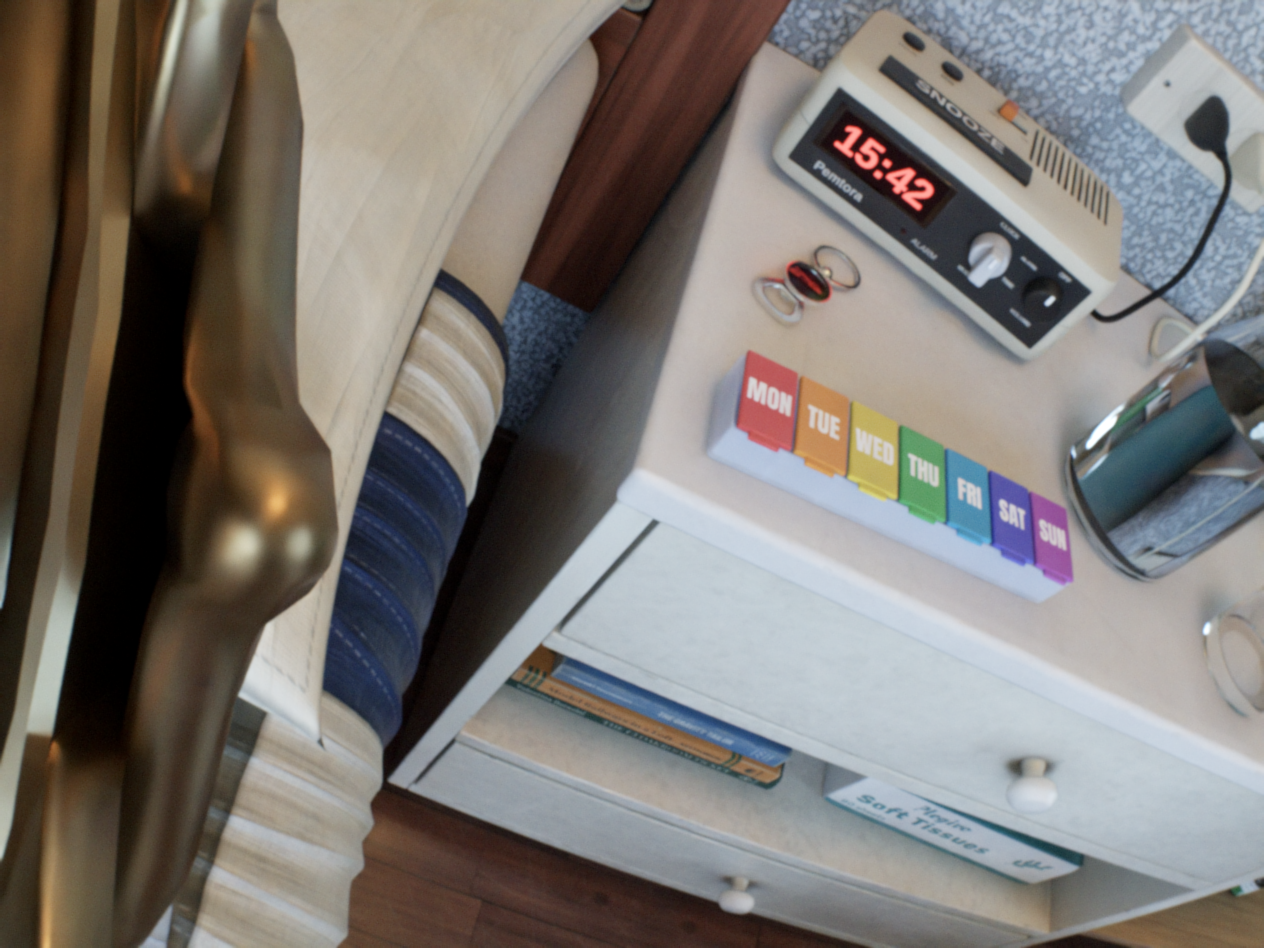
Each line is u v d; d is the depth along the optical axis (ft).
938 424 1.582
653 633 1.624
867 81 1.564
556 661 2.144
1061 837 1.959
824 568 1.324
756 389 1.307
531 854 2.820
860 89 1.568
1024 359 1.812
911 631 1.392
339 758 0.975
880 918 2.614
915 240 1.698
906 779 1.861
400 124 0.918
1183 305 2.350
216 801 0.857
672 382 1.368
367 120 0.880
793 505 1.345
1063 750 1.657
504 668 1.846
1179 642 1.585
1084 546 1.594
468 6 1.098
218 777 0.876
